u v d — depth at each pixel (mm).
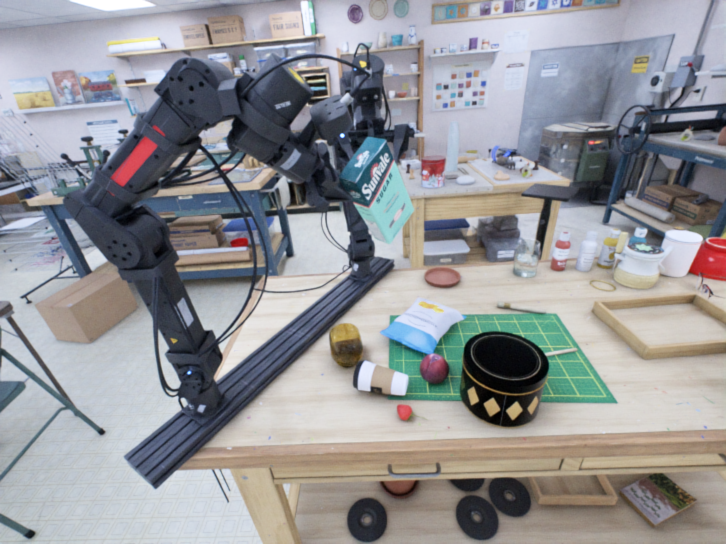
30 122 4618
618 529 1014
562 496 1066
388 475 755
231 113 398
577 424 645
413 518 1081
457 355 824
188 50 4104
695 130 2948
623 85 4053
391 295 1081
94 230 476
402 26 4039
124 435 1735
